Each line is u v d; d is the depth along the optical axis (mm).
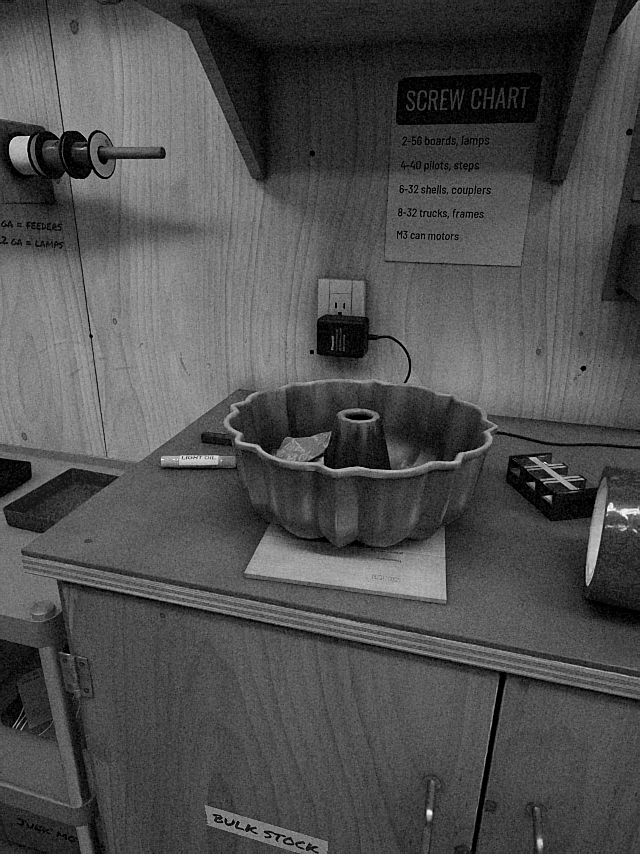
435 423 636
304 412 665
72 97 866
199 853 605
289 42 725
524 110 715
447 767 469
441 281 815
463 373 852
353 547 515
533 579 482
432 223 790
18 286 1010
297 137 800
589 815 447
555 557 513
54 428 1101
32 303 1015
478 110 729
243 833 572
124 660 531
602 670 396
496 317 812
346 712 478
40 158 808
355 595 459
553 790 448
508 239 771
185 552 512
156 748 563
